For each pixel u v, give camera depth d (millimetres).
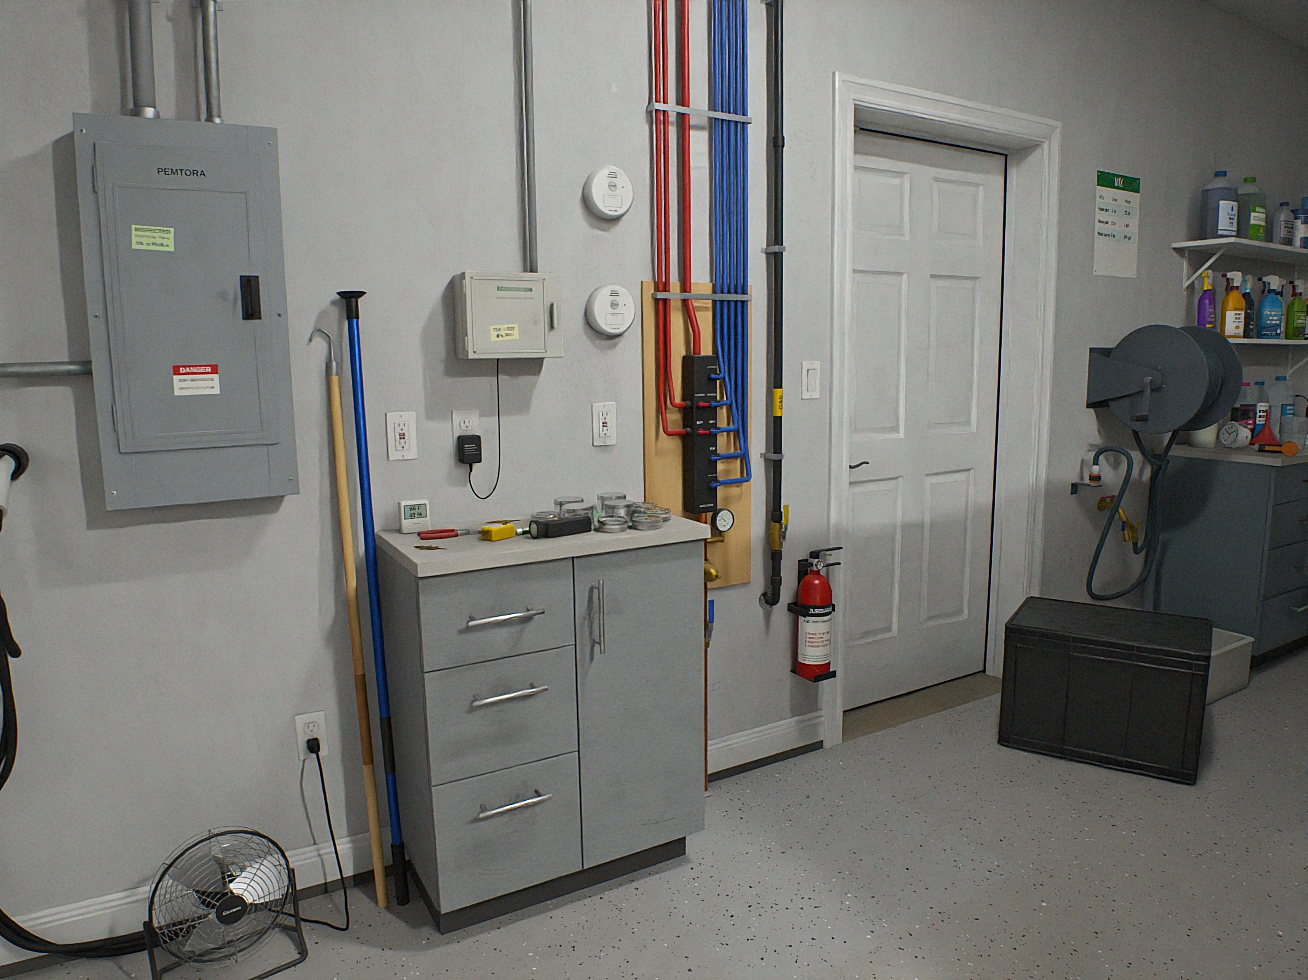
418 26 1957
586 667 1967
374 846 2033
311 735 2039
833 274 2641
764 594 2675
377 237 1977
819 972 1812
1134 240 3414
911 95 2705
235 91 1789
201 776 1930
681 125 2331
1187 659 2515
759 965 1839
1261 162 3861
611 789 2044
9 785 1736
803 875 2167
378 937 1937
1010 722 2839
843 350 2702
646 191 2304
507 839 1922
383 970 1828
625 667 2019
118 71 1676
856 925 1965
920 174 2996
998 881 2115
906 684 3289
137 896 1881
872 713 3141
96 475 1754
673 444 2434
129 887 1878
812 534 2748
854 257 2892
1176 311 3632
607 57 2199
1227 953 1806
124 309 1649
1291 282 3865
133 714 1844
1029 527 3285
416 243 2023
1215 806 2421
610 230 2267
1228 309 3562
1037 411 3219
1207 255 3708
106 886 1853
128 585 1809
